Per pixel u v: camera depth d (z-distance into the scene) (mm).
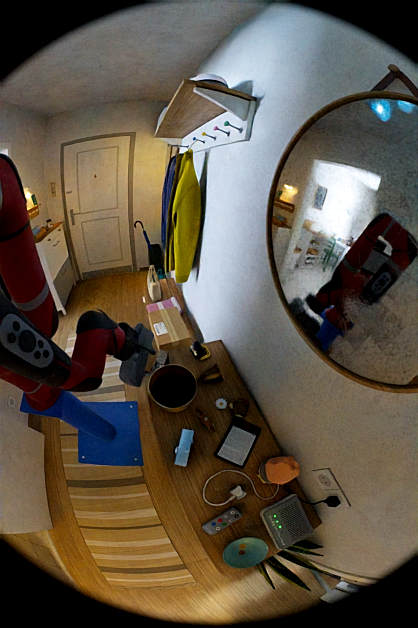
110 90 629
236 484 400
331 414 327
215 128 434
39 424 810
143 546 376
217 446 500
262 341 571
